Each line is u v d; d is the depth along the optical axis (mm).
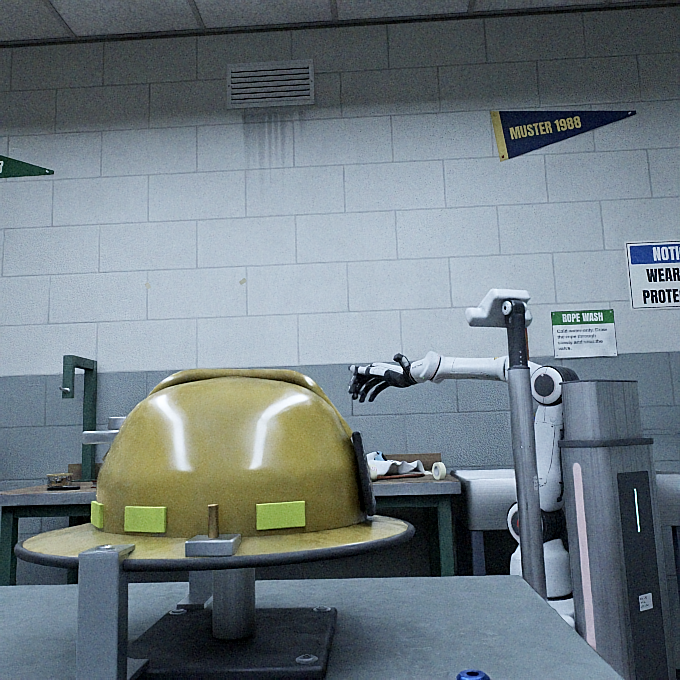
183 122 2980
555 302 2768
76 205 2948
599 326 2736
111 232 2920
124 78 3028
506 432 2698
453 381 2740
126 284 2881
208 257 2879
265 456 536
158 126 2985
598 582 1411
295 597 777
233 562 473
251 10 2901
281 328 2814
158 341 2835
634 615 1410
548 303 2770
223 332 2825
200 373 634
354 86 2961
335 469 563
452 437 2708
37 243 2932
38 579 2713
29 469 2783
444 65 2955
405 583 831
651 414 2677
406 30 2988
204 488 521
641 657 1402
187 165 2948
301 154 2927
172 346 2828
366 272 2831
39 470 2780
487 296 1621
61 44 3076
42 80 3050
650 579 1456
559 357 2726
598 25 2941
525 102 2906
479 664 536
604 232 2802
